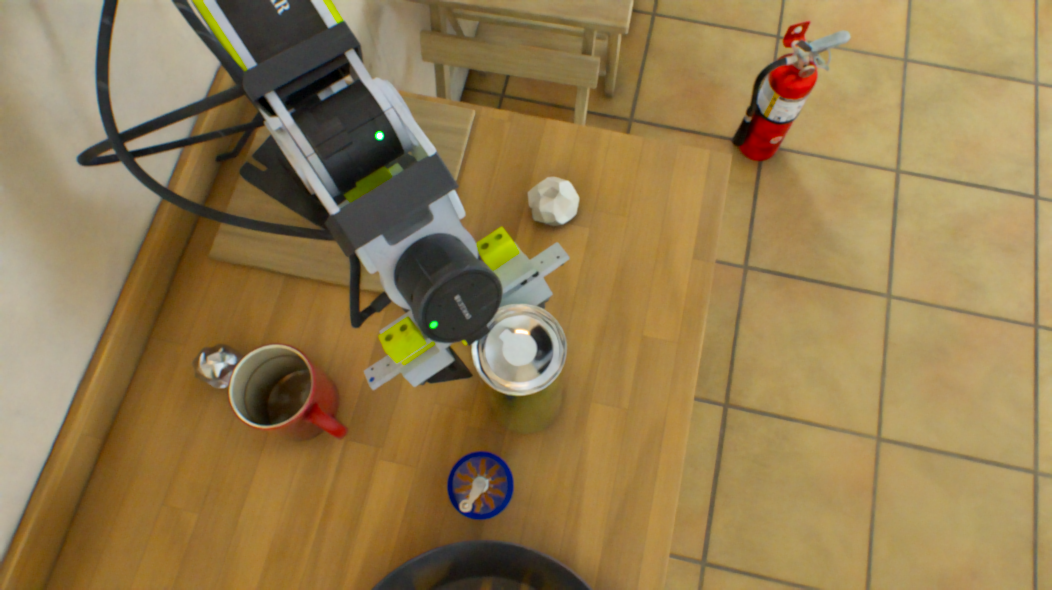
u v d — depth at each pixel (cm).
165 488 74.9
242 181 85.4
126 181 73.3
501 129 88.9
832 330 174.2
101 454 76.0
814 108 194.5
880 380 170.4
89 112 66.4
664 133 191.9
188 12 44.4
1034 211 184.9
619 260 83.3
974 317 175.4
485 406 77.7
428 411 77.5
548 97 195.4
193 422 77.1
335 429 69.4
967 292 177.5
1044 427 166.8
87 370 72.8
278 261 82.1
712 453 164.7
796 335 173.8
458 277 47.5
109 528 73.6
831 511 160.6
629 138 88.5
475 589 71.4
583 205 85.5
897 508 160.9
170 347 79.8
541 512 74.2
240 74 45.5
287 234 50.8
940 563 157.1
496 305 50.7
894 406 168.3
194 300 81.6
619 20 119.7
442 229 50.9
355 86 48.2
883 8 205.3
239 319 80.8
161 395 78.0
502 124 89.1
